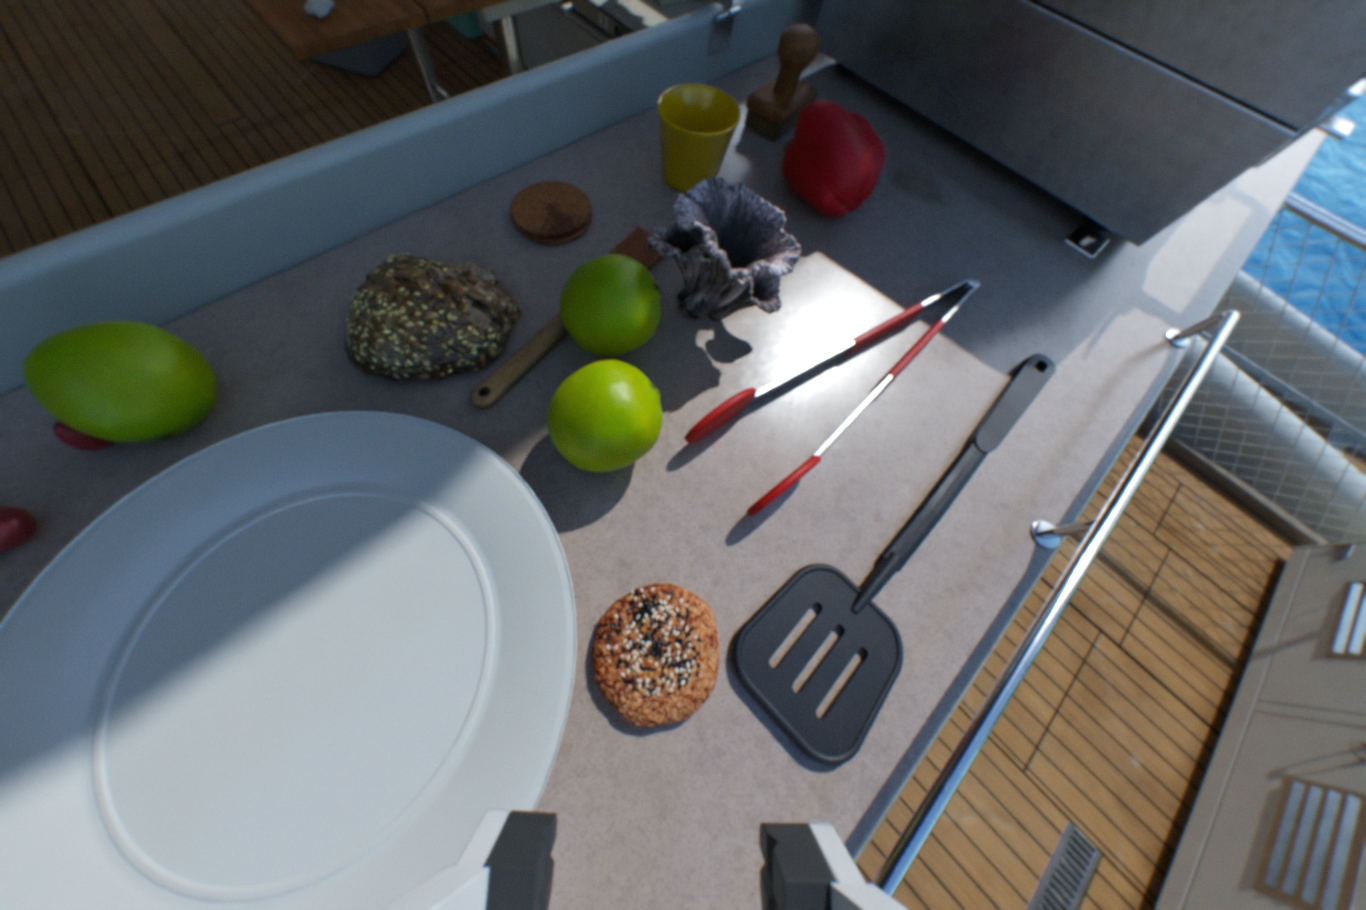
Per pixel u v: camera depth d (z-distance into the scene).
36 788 0.188
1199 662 1.132
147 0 1.986
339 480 0.257
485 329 0.290
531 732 0.206
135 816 0.190
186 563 0.233
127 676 0.211
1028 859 0.931
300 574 0.236
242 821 0.193
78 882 0.178
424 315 0.274
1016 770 0.997
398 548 0.245
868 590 0.255
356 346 0.276
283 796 0.197
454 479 0.257
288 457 0.254
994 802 0.968
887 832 0.930
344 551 0.242
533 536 0.243
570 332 0.289
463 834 0.190
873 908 0.067
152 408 0.233
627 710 0.217
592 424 0.228
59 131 1.597
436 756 0.208
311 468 0.256
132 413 0.228
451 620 0.232
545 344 0.308
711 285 0.306
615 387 0.231
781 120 0.420
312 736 0.207
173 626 0.221
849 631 0.247
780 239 0.284
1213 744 1.053
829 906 0.072
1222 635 1.166
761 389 0.297
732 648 0.239
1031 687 1.074
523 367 0.299
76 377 0.215
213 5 2.013
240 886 0.184
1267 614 1.166
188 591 0.228
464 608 0.235
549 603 0.229
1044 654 1.109
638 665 0.223
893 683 0.238
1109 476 1.345
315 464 0.256
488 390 0.295
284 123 1.714
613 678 0.222
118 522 0.227
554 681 0.213
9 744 0.191
